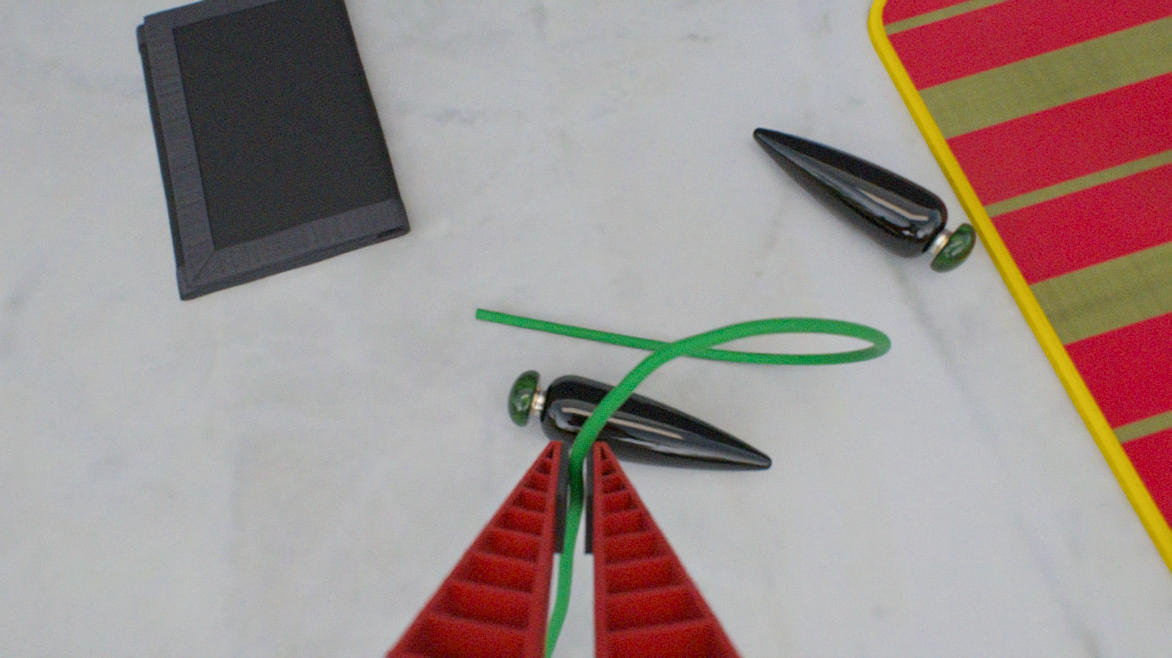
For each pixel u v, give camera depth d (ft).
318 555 0.785
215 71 0.962
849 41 0.988
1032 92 0.941
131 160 0.957
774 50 0.987
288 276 0.896
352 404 0.840
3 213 0.936
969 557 0.766
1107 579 0.756
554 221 0.911
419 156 0.948
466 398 0.838
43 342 0.876
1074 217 0.881
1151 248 0.865
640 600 0.385
